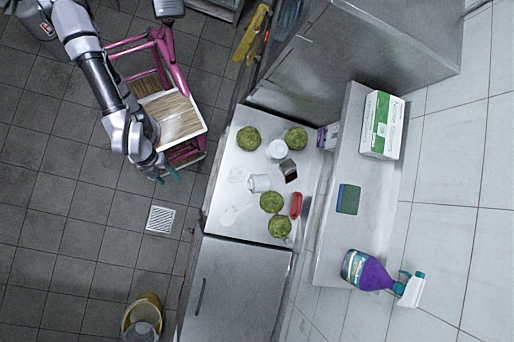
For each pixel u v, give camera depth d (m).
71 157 1.873
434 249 0.654
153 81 1.894
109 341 1.874
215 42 2.243
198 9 2.114
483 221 0.554
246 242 1.372
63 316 1.793
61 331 1.782
